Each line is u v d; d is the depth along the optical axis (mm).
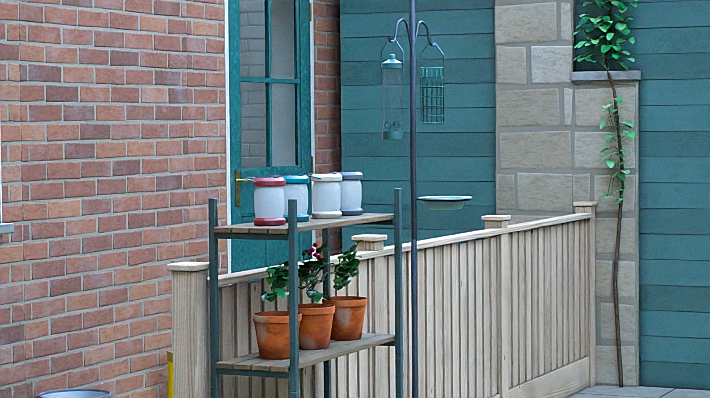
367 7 8687
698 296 8037
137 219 7184
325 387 5477
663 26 8048
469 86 8473
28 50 6479
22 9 6442
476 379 6791
